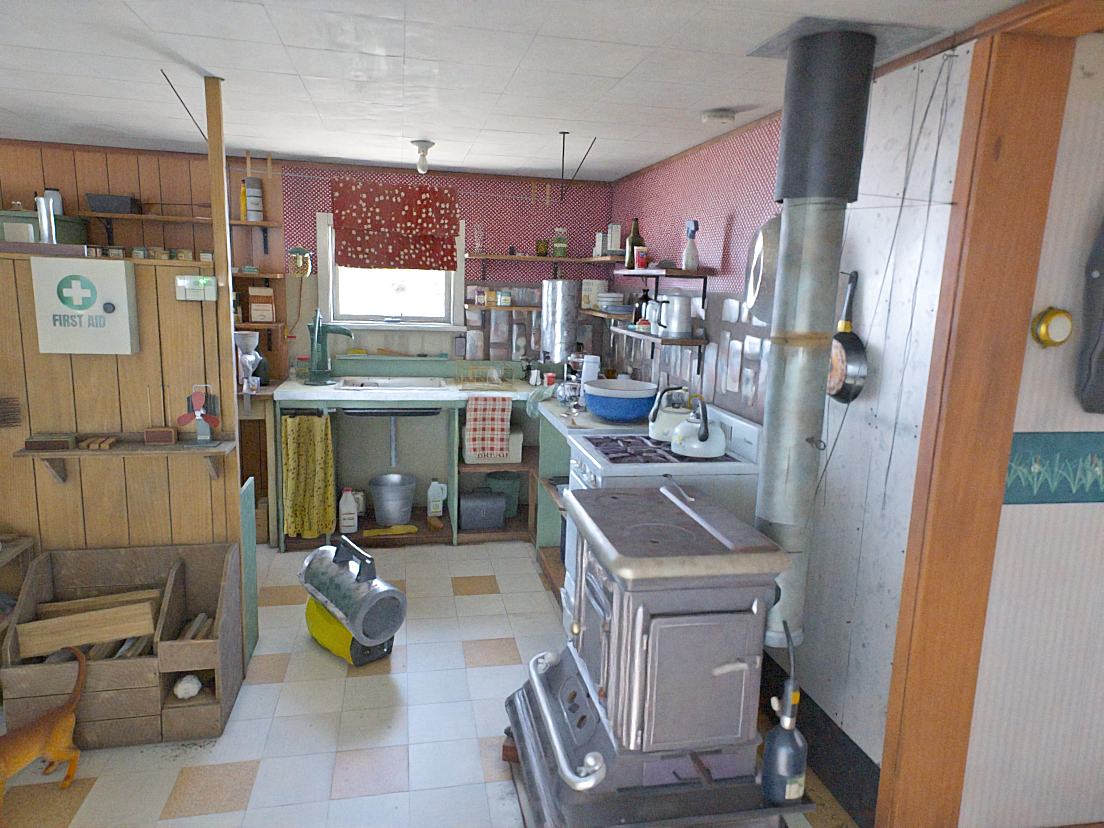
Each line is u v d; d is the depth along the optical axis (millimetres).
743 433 2744
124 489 2637
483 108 2747
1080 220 1806
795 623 2096
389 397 4043
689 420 2724
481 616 3431
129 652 2434
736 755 1896
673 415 2911
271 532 4158
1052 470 1925
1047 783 2114
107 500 2633
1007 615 1982
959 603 1935
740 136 2940
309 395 3958
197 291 2537
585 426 3218
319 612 3084
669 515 2067
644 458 2763
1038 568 1974
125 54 2252
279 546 4210
